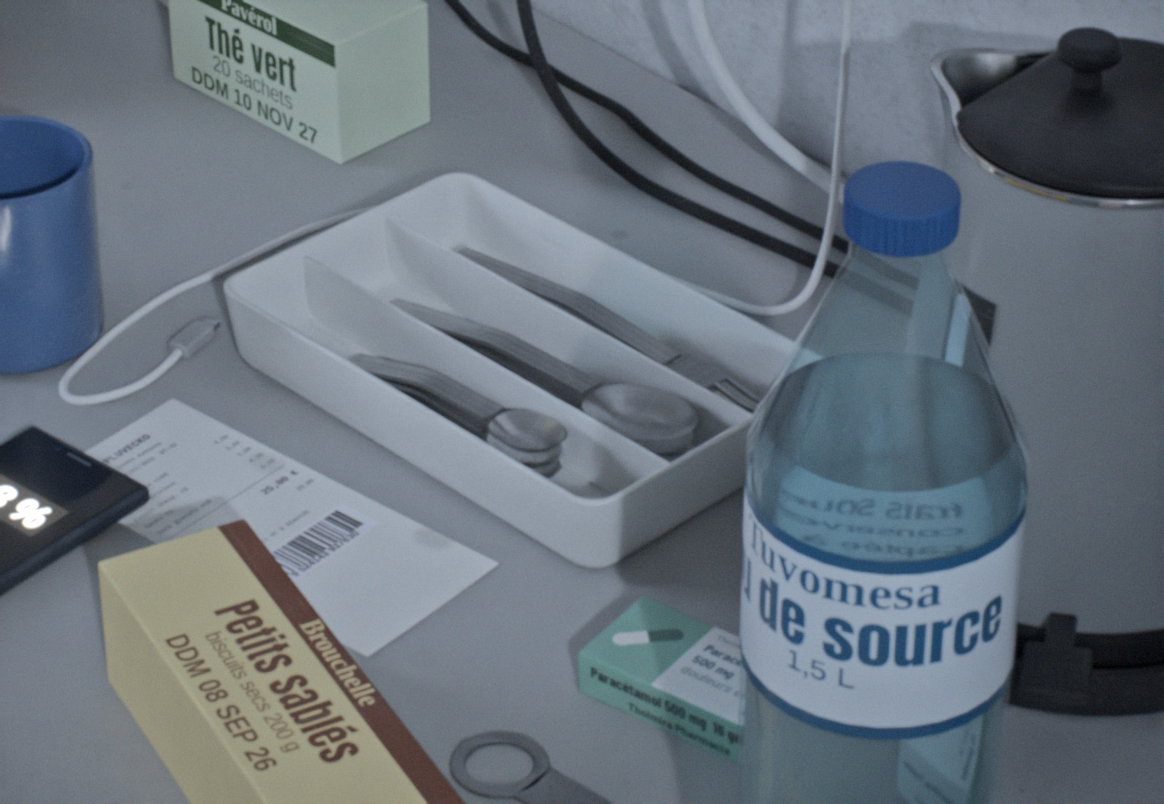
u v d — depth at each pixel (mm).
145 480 1437
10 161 1535
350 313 1513
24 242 1471
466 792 1258
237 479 1436
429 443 1416
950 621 1040
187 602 1268
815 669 1055
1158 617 1278
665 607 1320
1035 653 1256
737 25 1696
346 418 1461
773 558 1050
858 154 1654
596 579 1370
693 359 1466
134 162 1674
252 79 1696
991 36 1550
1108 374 1234
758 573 1062
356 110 1660
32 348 1499
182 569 1286
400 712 1299
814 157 1682
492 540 1394
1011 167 1222
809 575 1040
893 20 1600
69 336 1507
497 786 1257
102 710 1305
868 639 1041
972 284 1251
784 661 1064
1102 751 1270
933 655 1045
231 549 1296
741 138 1681
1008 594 1056
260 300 1517
